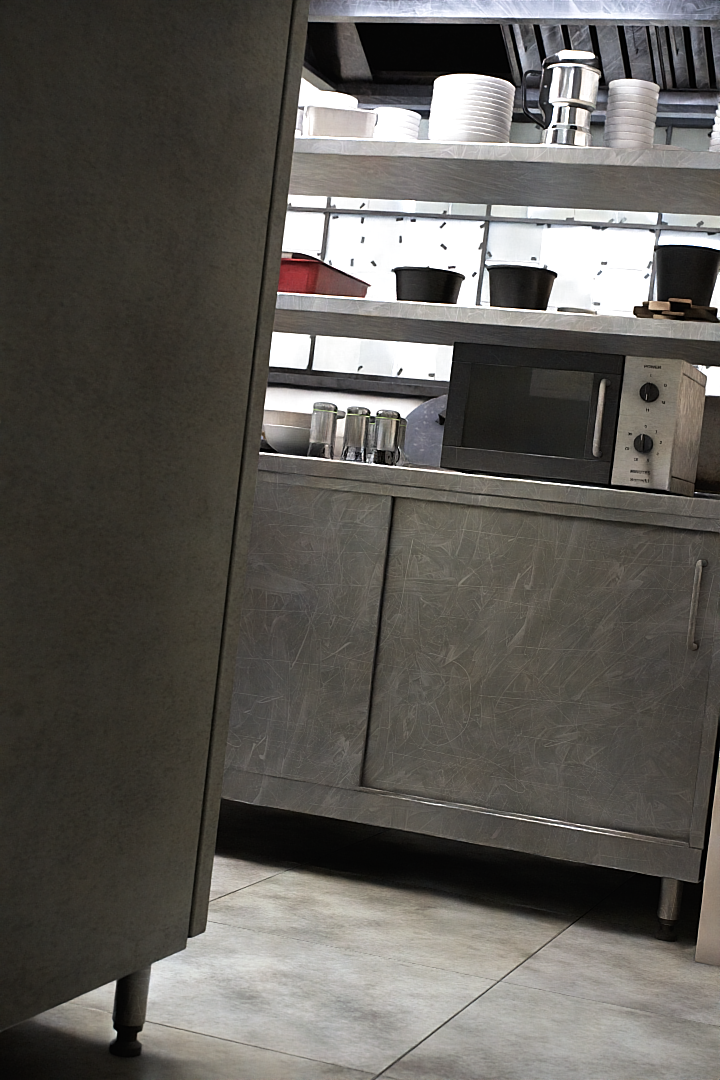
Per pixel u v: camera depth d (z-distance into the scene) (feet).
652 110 12.554
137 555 6.979
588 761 11.293
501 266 12.495
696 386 12.573
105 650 6.818
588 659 11.307
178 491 7.255
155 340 6.915
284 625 11.968
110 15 6.311
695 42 18.040
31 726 6.357
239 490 7.846
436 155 12.363
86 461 6.514
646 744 11.167
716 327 11.664
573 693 11.336
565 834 11.256
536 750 11.412
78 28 6.118
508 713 11.482
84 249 6.327
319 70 19.928
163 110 6.763
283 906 10.876
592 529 11.315
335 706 11.827
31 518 6.195
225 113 7.265
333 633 11.843
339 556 11.840
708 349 12.177
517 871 12.810
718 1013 9.520
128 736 7.082
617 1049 8.640
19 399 6.034
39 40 5.896
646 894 12.505
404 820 11.632
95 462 6.578
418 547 11.718
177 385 7.137
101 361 6.534
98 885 6.984
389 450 12.137
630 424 12.101
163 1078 7.467
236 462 7.757
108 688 6.877
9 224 5.853
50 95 5.998
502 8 16.359
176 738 7.503
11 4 5.716
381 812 11.688
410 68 20.084
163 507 7.144
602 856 11.171
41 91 5.943
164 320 6.967
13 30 5.744
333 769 11.823
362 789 11.731
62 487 6.372
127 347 6.709
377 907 11.140
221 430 7.576
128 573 6.925
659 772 11.135
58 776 6.584
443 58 19.949
